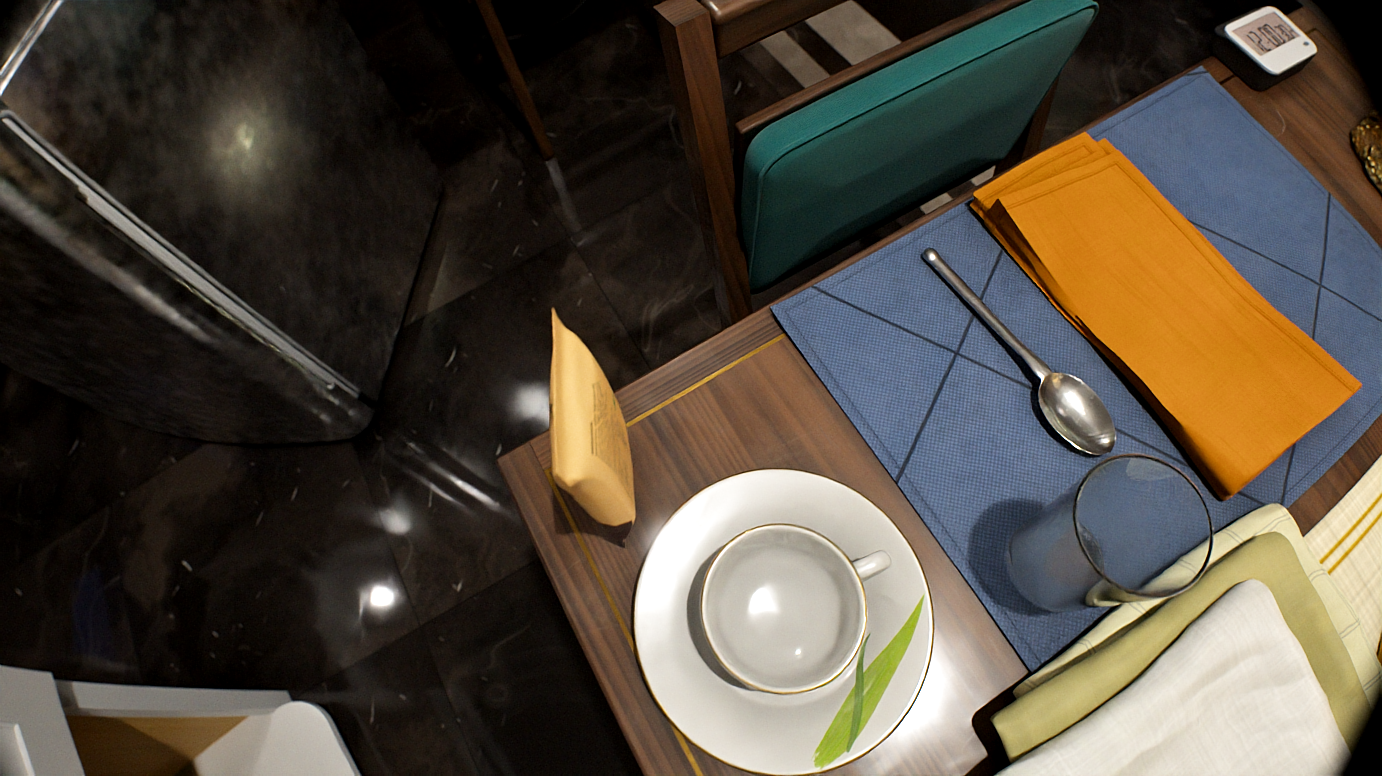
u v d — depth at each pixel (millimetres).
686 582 407
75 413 1487
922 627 374
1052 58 558
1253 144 481
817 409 450
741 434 451
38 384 1544
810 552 381
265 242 994
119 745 892
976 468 419
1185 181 476
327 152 1117
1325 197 454
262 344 1007
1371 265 427
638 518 439
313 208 1097
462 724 1110
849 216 642
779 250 641
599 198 1496
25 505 1409
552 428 300
